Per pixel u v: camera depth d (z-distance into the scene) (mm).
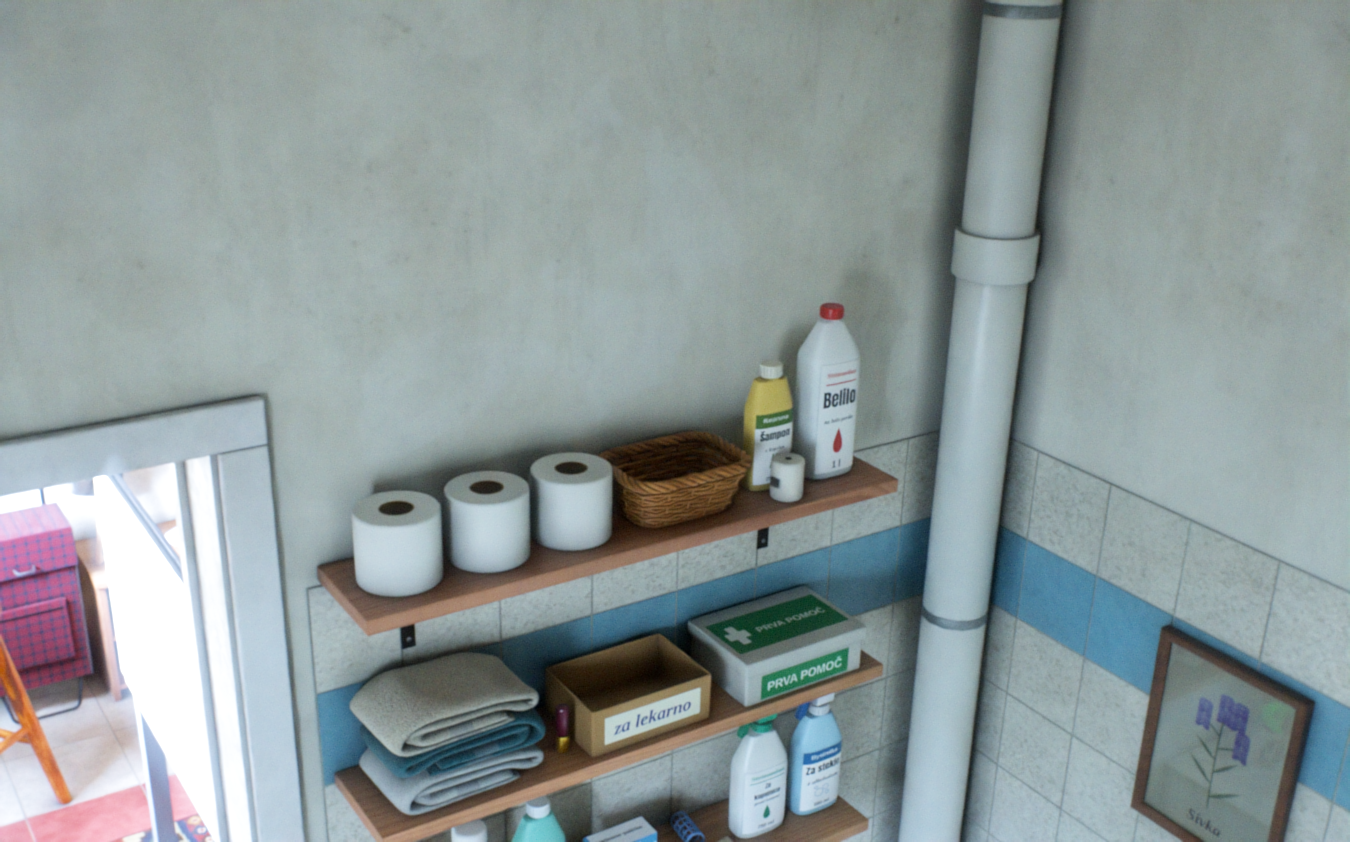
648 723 2094
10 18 1489
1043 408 2349
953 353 2314
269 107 1661
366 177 1753
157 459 1714
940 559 2437
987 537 2409
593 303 1990
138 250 1637
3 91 1508
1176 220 2062
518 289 1919
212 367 1730
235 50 1620
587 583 2148
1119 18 2076
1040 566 2420
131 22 1552
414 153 1775
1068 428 2312
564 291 1958
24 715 4211
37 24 1504
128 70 1567
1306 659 2020
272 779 1952
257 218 1698
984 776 2646
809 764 2390
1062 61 2178
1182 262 2068
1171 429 2142
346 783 1995
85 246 1605
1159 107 2049
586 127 1891
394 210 1787
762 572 2335
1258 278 1969
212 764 2060
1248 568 2071
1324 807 2043
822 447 2153
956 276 2262
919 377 2381
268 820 1971
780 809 2387
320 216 1738
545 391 1997
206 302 1700
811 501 2107
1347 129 1821
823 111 2089
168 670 3136
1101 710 2368
